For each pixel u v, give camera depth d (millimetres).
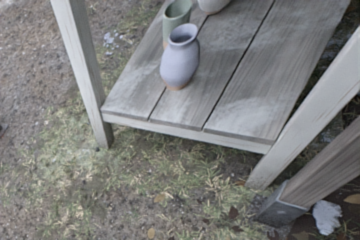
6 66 1446
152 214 821
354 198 622
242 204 722
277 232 662
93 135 1025
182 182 814
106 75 1088
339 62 363
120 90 764
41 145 1130
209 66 664
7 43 1520
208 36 695
